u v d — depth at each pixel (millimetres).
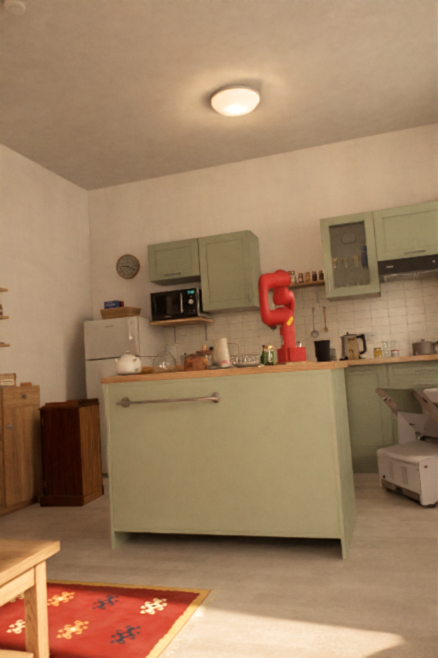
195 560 2547
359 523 2957
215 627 1865
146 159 5092
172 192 5505
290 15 3149
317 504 2495
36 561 1459
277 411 2582
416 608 1905
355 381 4241
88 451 3963
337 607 1955
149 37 3264
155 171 5405
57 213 5254
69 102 3959
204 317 5082
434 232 4366
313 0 3033
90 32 3180
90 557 2693
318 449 2509
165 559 2589
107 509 3665
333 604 1981
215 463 2665
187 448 2717
